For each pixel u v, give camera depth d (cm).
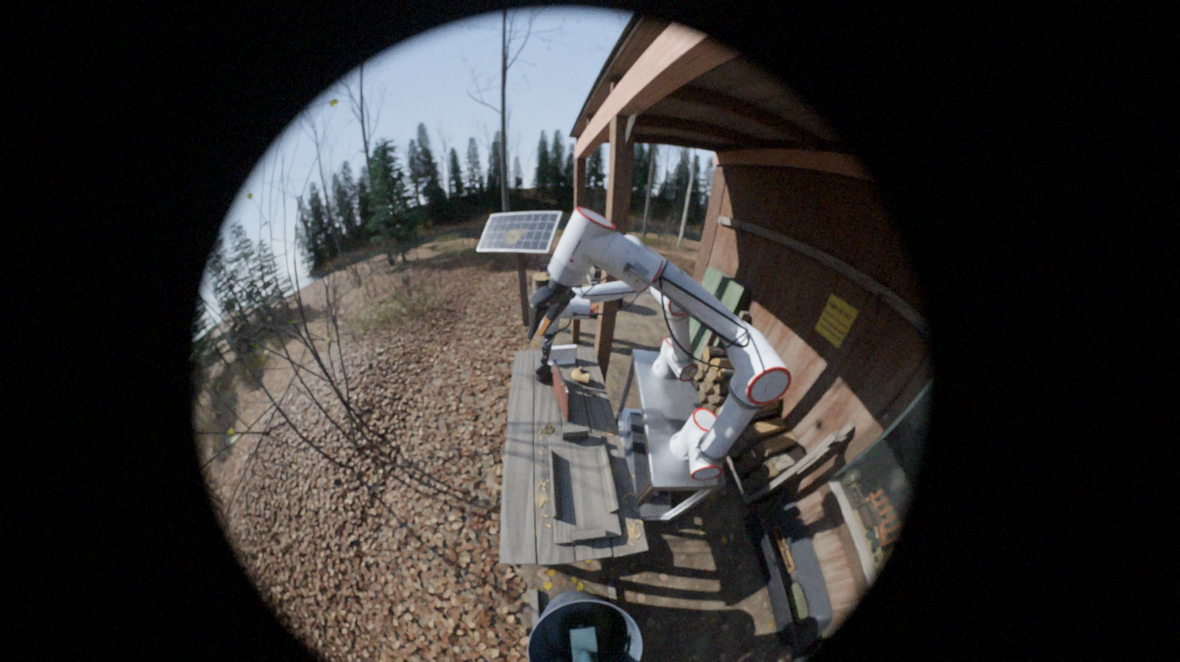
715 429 56.8
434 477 162.5
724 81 27.5
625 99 41.6
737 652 48.4
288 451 144.1
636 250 35.0
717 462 60.2
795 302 106.5
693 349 225.6
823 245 70.7
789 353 118.6
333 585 77.4
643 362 134.0
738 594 78.9
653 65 21.3
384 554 111.2
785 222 94.3
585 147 106.7
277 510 95.3
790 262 102.1
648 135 123.1
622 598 92.4
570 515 64.4
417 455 180.7
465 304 417.0
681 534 118.4
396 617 77.6
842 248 57.5
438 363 286.7
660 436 95.2
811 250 79.0
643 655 63.2
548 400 103.2
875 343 49.2
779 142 62.9
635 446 145.1
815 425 95.0
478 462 170.1
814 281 86.2
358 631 59.7
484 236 238.3
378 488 155.1
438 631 75.7
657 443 92.6
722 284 172.3
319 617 50.9
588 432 83.2
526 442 86.8
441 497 148.8
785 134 42.0
